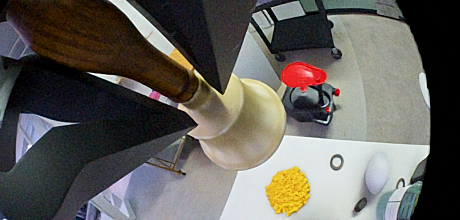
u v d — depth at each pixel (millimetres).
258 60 969
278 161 309
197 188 1416
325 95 741
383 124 385
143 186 2251
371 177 103
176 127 52
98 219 4003
